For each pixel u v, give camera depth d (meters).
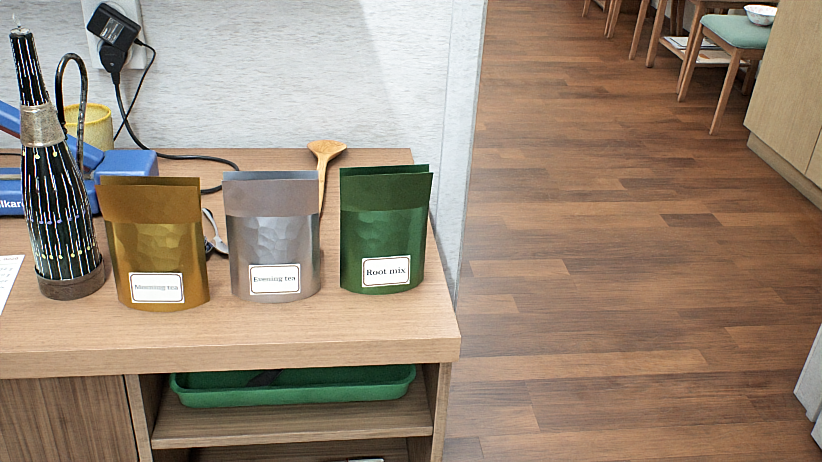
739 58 3.377
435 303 0.968
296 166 1.275
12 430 0.944
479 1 1.246
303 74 1.286
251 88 1.288
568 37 4.786
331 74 1.292
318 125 1.336
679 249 2.664
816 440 1.893
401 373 1.114
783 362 2.165
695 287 2.467
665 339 2.226
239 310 0.933
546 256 2.578
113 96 1.267
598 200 2.943
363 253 0.947
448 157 1.383
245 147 1.341
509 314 2.289
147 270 0.894
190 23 1.221
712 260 2.614
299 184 0.884
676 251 2.651
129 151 1.120
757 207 2.965
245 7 1.218
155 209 0.865
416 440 1.209
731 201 2.997
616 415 1.948
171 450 1.125
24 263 0.993
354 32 1.260
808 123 2.968
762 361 2.164
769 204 2.992
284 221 0.907
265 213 0.899
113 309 0.922
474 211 2.816
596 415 1.944
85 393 0.928
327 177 1.247
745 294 2.448
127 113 1.206
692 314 2.339
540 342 2.183
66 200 0.875
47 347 0.857
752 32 3.412
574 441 1.863
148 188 0.850
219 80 1.274
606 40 4.775
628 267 2.547
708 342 2.225
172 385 1.015
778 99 3.157
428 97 1.334
